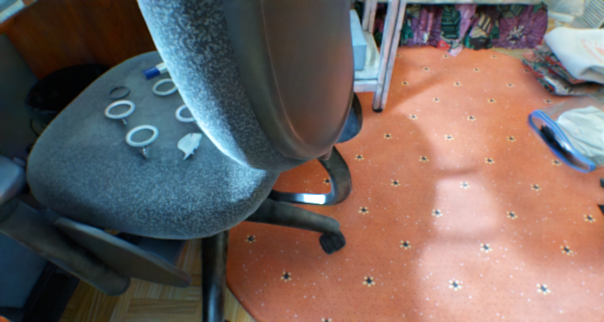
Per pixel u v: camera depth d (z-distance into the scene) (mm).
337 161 538
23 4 505
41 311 758
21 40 1037
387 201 1024
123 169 566
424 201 1021
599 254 899
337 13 405
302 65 351
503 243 925
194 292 859
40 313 756
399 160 1132
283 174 1102
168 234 526
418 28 1555
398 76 1450
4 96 1064
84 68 1065
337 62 442
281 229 967
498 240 931
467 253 908
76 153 594
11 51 1084
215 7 248
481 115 1274
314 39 358
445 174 1089
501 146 1166
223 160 574
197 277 884
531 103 1314
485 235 942
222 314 732
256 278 873
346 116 527
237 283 865
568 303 817
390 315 807
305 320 803
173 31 254
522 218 976
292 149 384
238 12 253
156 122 645
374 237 945
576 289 840
